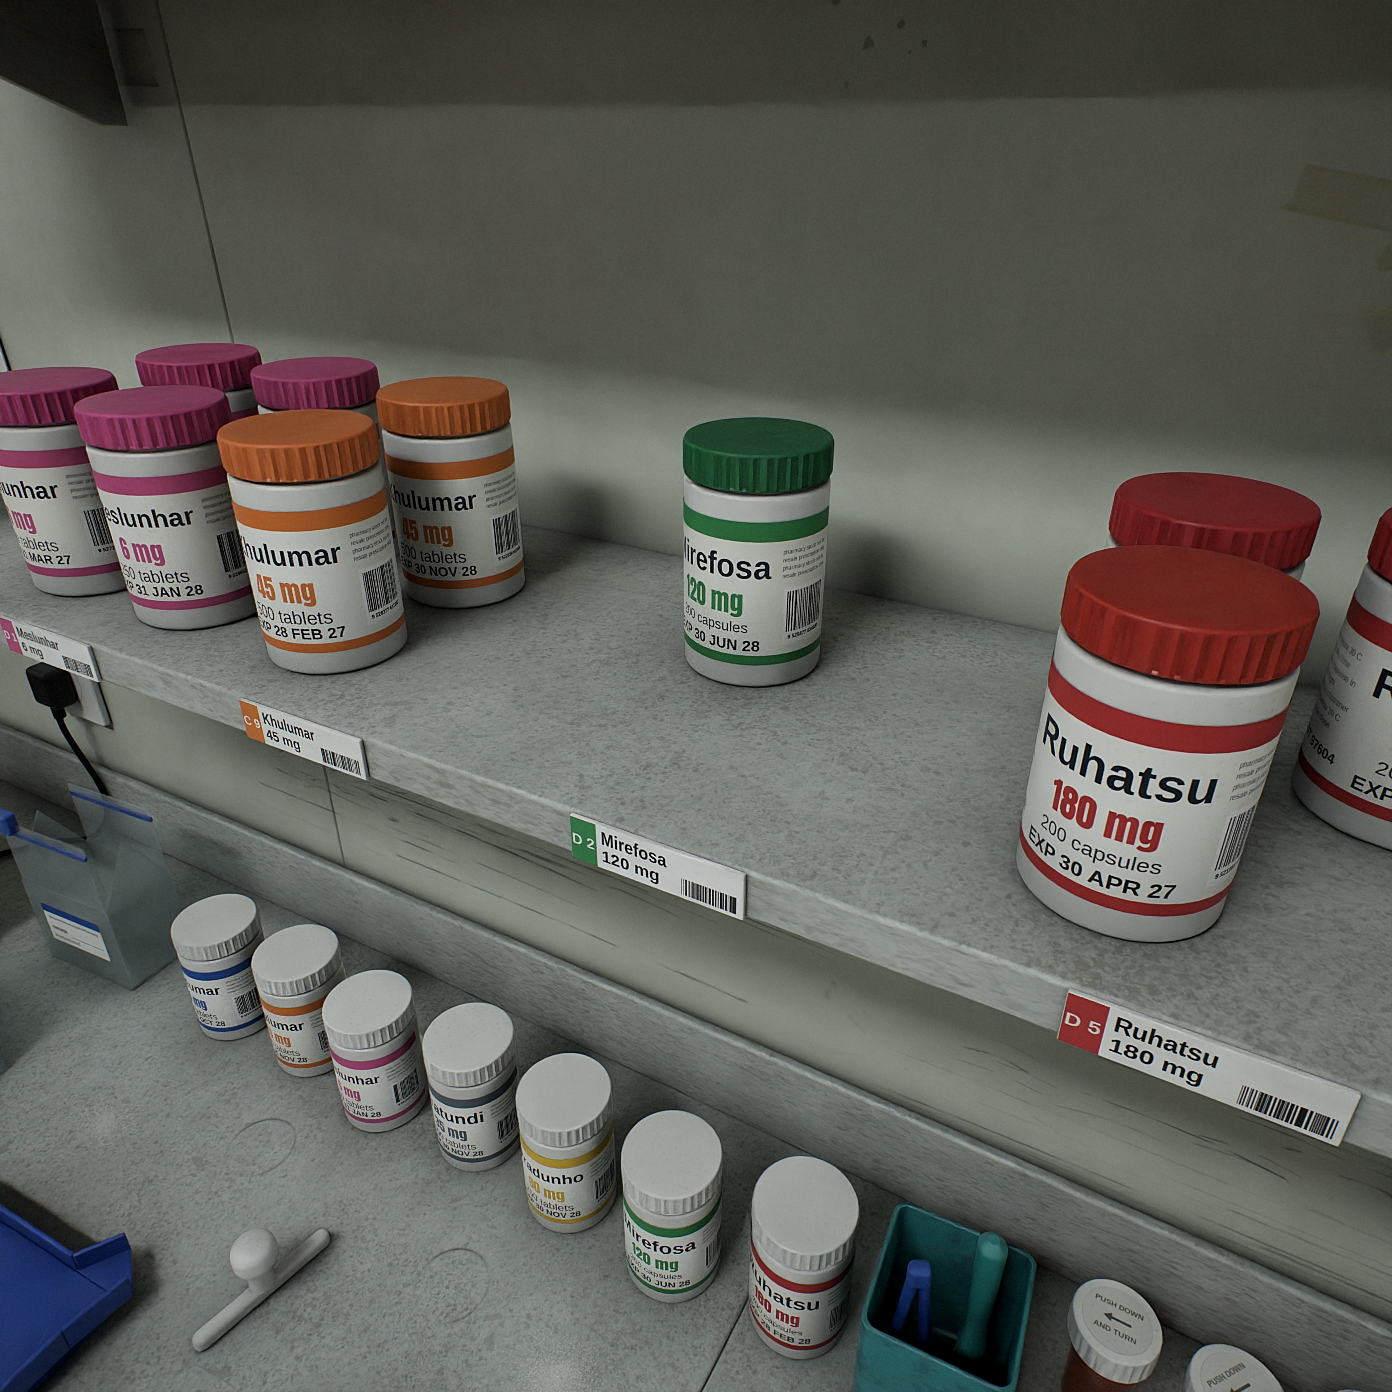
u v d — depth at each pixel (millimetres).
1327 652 441
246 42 585
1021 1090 631
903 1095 684
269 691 439
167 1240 687
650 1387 606
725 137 474
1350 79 362
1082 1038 291
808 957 673
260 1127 763
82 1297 635
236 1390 607
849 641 483
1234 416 421
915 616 509
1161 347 423
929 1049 654
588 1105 655
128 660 469
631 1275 658
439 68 532
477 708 426
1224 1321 613
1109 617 267
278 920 961
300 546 421
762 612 423
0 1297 636
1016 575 494
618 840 353
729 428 428
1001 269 440
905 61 425
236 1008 820
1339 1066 264
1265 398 413
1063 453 459
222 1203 710
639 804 365
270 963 767
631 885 731
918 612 513
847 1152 718
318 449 407
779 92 455
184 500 463
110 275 728
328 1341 630
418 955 891
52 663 501
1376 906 319
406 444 476
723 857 338
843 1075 705
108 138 671
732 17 451
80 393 491
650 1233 617
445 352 609
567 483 605
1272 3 363
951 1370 522
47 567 518
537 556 581
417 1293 655
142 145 659
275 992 757
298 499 412
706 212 494
